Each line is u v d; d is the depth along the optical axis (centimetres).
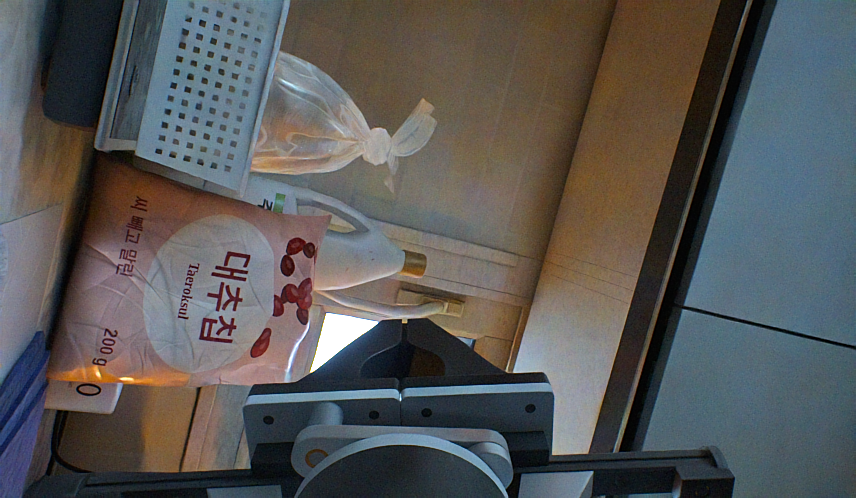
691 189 69.9
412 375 22.5
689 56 80.7
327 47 86.2
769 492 81.7
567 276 94.9
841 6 72.7
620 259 84.3
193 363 61.8
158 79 48.0
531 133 99.0
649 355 76.9
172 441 87.5
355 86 88.4
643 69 89.0
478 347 109.9
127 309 56.7
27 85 34.2
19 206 37.7
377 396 16.9
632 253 82.3
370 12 87.5
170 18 47.5
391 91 90.2
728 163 71.0
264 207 73.1
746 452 79.2
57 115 34.9
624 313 81.2
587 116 99.7
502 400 17.0
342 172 89.6
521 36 95.8
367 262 79.4
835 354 81.9
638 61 90.5
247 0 48.6
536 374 17.7
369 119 89.8
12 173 35.0
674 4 85.8
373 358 21.3
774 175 73.6
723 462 16.7
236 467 91.3
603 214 90.0
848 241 79.4
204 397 87.4
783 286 76.9
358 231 81.9
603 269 87.2
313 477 14.4
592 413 82.8
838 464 85.2
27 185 38.3
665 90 83.5
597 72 99.8
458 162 95.6
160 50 47.7
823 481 84.8
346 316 101.2
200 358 62.2
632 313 74.2
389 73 89.7
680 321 72.3
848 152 76.9
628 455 17.2
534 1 95.7
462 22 92.3
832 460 84.7
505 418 17.2
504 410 17.1
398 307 98.2
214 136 49.7
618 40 96.4
